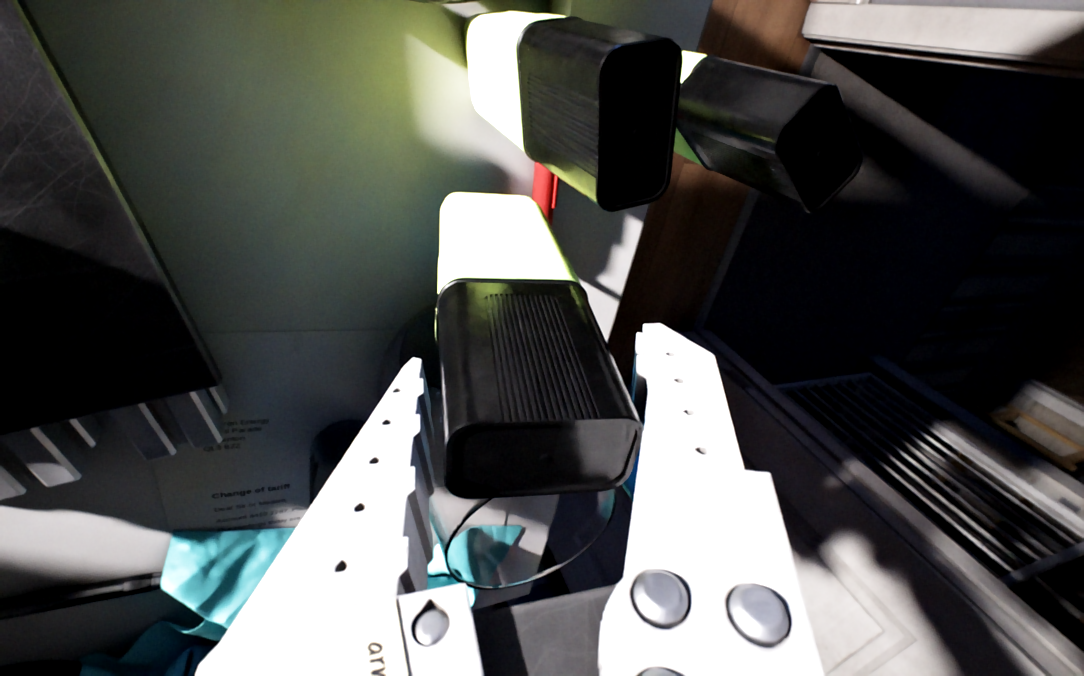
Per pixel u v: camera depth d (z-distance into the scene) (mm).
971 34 789
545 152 136
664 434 85
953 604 828
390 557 69
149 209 182
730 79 142
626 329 1379
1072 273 2189
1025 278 2051
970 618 809
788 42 1056
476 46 169
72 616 279
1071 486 1473
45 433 186
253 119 177
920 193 1505
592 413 85
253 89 172
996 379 2594
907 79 1232
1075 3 692
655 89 106
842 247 1518
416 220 221
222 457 254
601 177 112
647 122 109
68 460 195
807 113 124
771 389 1268
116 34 153
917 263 1716
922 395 1782
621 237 267
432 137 203
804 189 138
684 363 104
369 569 67
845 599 937
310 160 192
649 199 121
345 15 170
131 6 151
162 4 153
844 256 1547
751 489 63
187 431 204
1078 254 2105
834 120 128
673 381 99
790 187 137
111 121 164
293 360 238
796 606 51
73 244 148
